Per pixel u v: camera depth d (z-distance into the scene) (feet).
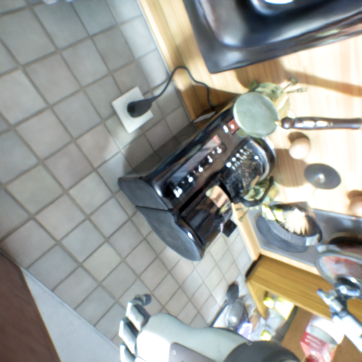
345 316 1.501
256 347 0.472
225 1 1.789
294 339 5.636
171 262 2.375
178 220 1.527
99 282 1.912
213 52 1.833
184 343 0.565
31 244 1.564
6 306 0.877
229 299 2.975
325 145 1.737
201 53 1.903
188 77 2.147
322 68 1.443
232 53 1.739
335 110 1.545
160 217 1.611
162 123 2.110
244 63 1.726
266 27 1.785
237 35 1.765
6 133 1.412
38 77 1.479
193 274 2.602
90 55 1.659
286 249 2.796
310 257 2.654
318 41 1.363
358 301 2.461
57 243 1.673
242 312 3.071
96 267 1.874
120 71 1.809
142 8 1.841
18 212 1.497
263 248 3.159
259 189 2.242
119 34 1.769
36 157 1.529
